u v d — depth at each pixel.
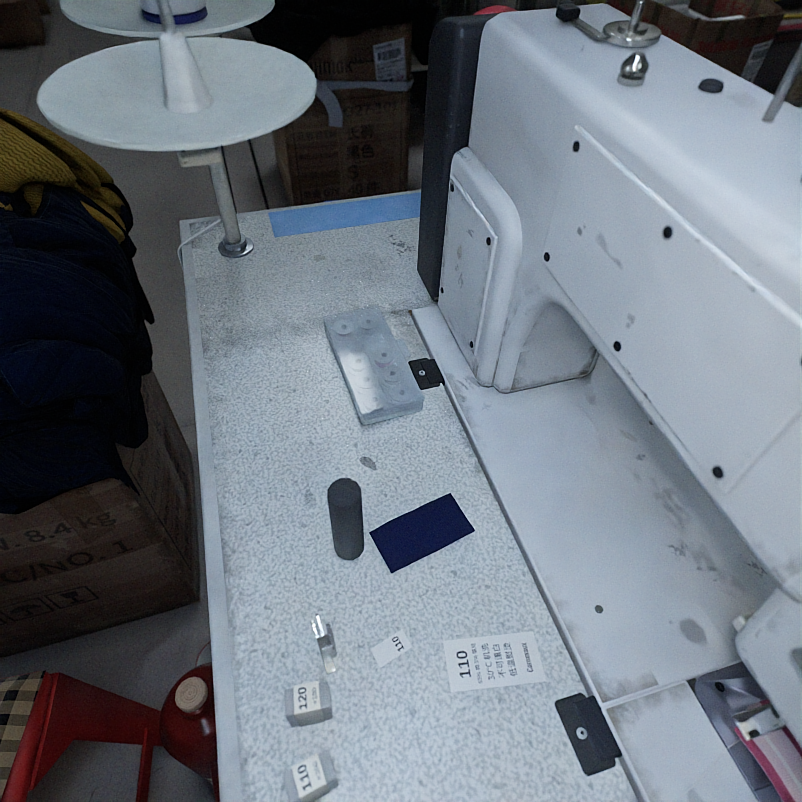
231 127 0.287
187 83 0.289
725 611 0.381
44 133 0.745
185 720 0.737
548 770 0.322
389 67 1.726
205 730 0.737
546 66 0.330
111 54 0.323
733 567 0.401
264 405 0.493
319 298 0.590
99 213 0.762
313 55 1.641
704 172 0.242
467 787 0.316
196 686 0.730
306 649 0.361
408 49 1.712
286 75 0.320
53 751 0.633
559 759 0.326
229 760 0.322
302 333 0.554
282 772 0.319
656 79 0.306
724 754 0.328
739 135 0.262
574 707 0.342
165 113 0.295
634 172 0.271
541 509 0.428
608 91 0.295
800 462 0.216
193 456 1.370
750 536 0.248
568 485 0.442
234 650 0.360
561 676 0.354
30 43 3.055
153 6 0.374
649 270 0.270
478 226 0.426
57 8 3.466
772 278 0.212
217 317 0.567
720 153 0.250
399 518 0.415
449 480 0.446
